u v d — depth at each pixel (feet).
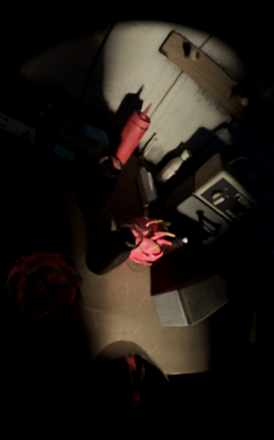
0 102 0.870
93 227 1.202
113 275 1.107
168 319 1.029
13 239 0.893
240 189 1.204
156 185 1.858
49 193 1.148
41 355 0.700
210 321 1.331
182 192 1.534
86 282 0.997
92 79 1.364
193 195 1.364
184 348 1.096
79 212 1.202
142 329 1.025
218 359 1.181
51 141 1.105
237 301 1.569
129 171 1.729
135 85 1.375
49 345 0.743
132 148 1.378
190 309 0.917
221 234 1.583
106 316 0.958
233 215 1.383
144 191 1.576
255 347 1.391
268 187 1.308
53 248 0.991
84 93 1.468
